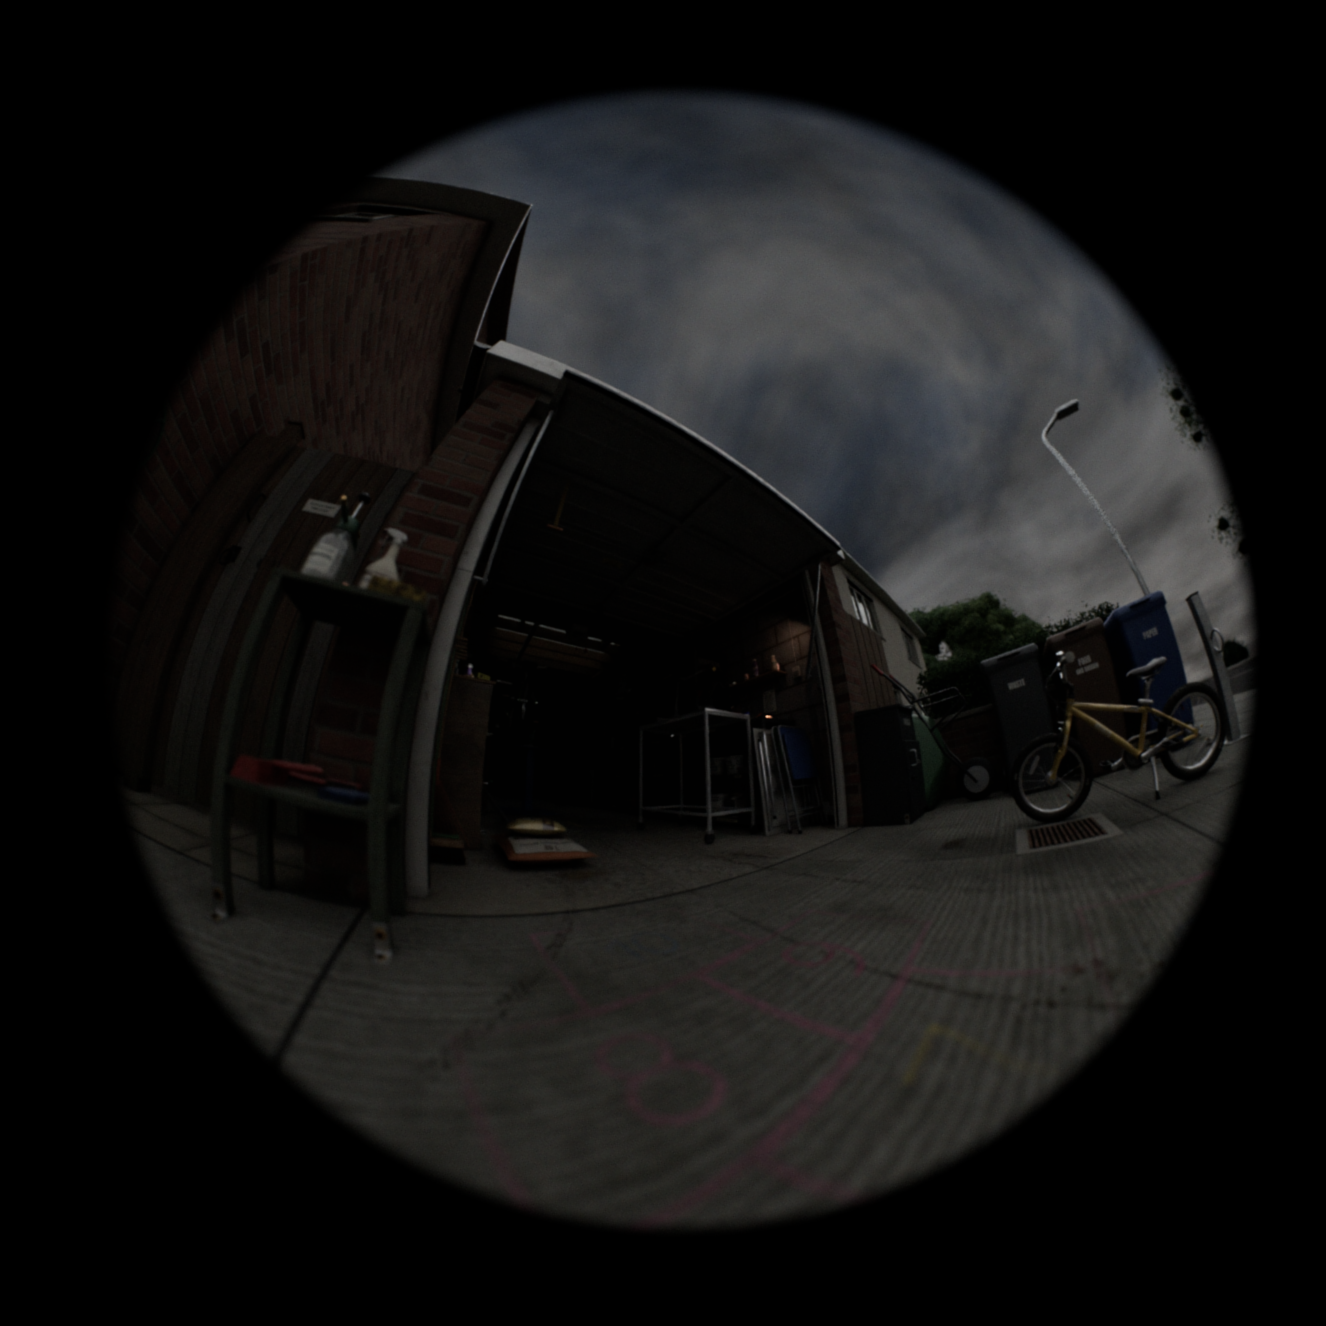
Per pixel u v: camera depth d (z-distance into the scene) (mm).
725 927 676
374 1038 118
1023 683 1485
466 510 942
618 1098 152
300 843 586
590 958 504
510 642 4769
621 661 5449
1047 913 276
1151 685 665
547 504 1939
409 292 957
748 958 506
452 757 1379
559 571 2651
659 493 1926
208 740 374
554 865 1248
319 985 142
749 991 385
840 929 567
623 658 5490
